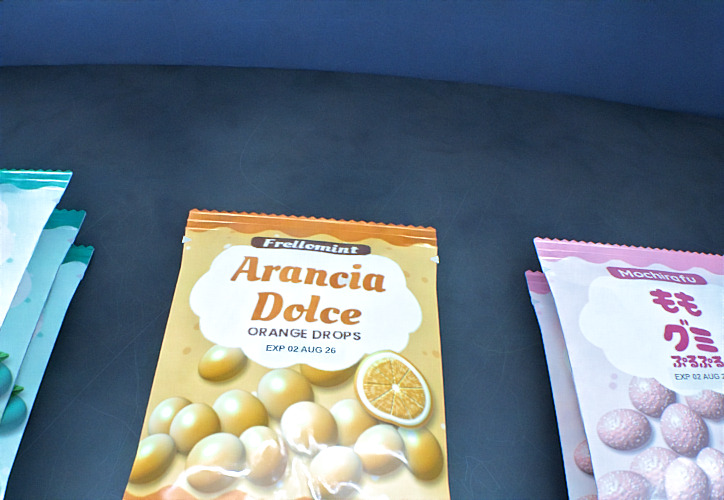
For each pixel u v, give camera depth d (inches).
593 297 9.64
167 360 9.22
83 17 15.90
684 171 14.09
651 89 15.55
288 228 10.85
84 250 11.85
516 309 11.49
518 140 14.61
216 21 15.76
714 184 13.83
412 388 8.72
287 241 10.49
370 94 15.69
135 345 11.09
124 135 14.73
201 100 15.56
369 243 10.58
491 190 13.48
